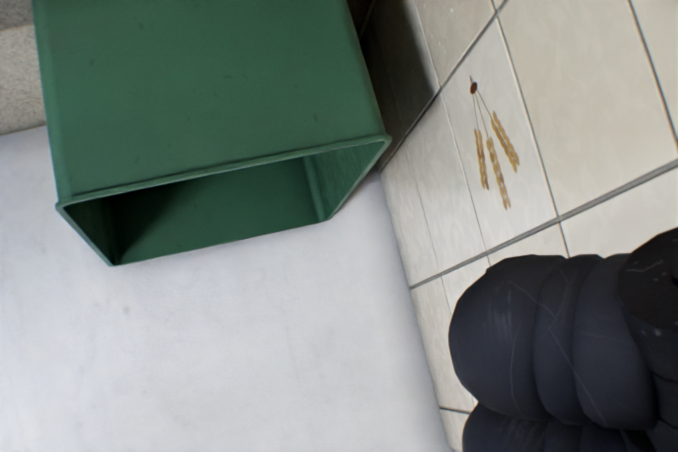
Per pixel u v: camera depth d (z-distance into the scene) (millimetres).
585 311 55
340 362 924
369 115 612
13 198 907
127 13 597
